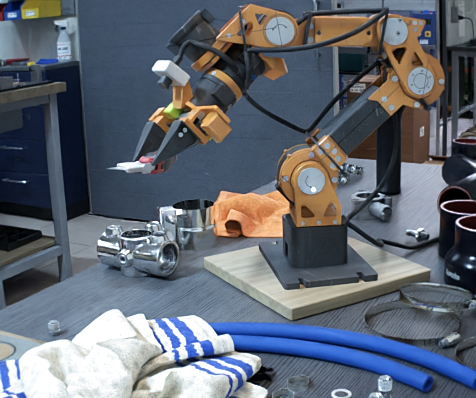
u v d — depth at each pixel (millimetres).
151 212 4138
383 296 965
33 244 3196
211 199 3917
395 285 976
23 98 2882
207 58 936
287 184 988
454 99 5125
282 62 973
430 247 1149
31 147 4162
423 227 1254
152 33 3848
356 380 748
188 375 681
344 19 932
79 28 4083
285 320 905
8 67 4109
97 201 4320
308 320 902
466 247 959
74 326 905
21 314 944
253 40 926
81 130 4299
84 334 814
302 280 970
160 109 1005
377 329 866
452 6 5065
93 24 4027
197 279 1055
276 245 1105
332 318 904
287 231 1024
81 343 796
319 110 3489
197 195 3955
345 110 1007
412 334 847
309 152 979
